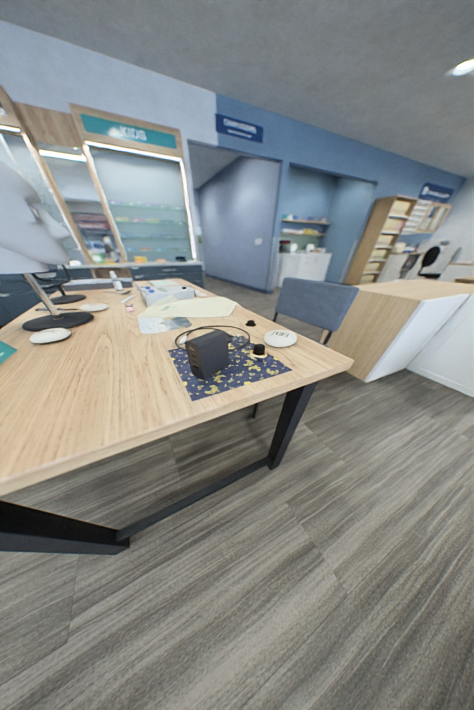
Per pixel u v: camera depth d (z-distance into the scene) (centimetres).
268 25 134.0
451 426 94.8
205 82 179.6
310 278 463.7
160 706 36.7
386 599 47.9
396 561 53.7
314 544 56.9
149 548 56.1
